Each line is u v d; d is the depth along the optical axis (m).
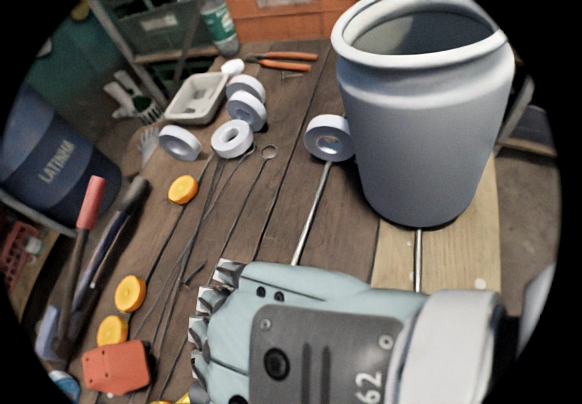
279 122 0.450
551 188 0.948
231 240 0.357
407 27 0.217
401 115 0.161
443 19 0.195
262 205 0.373
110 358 0.237
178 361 0.292
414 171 0.204
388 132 0.181
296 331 0.060
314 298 0.067
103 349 0.242
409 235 0.301
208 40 1.072
